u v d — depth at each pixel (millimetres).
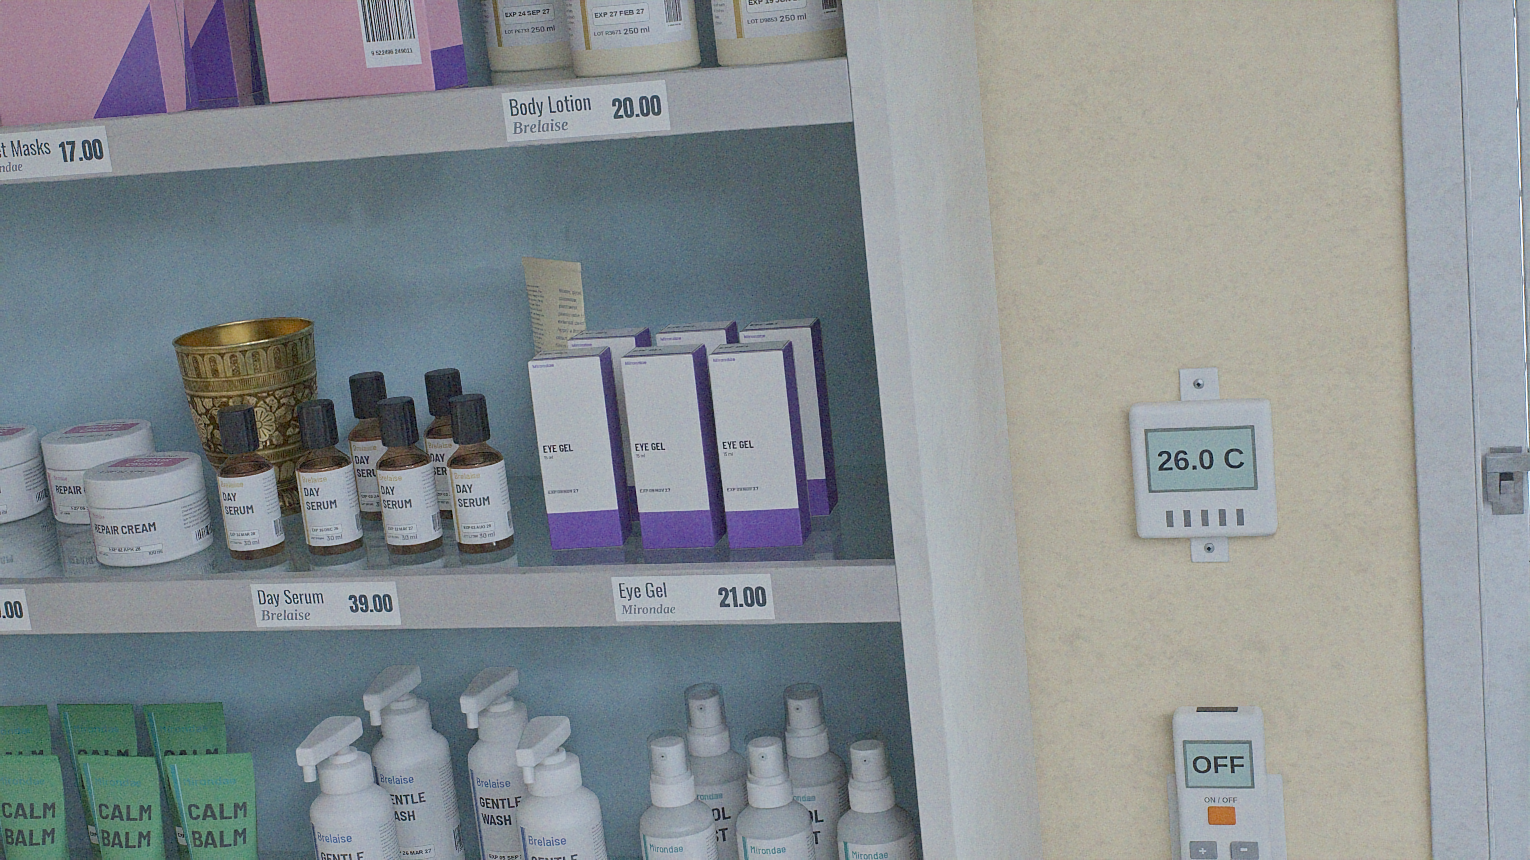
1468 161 1298
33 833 1444
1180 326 1369
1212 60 1328
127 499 1342
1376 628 1383
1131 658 1427
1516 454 1414
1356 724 1401
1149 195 1355
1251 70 1323
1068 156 1362
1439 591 1360
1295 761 1416
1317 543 1380
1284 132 1327
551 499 1288
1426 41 1288
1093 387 1392
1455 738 1379
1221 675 1415
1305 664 1400
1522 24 1388
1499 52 1373
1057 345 1391
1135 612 1419
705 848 1340
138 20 1273
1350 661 1392
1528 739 1468
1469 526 1347
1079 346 1388
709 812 1347
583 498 1285
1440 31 1285
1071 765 1454
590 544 1291
